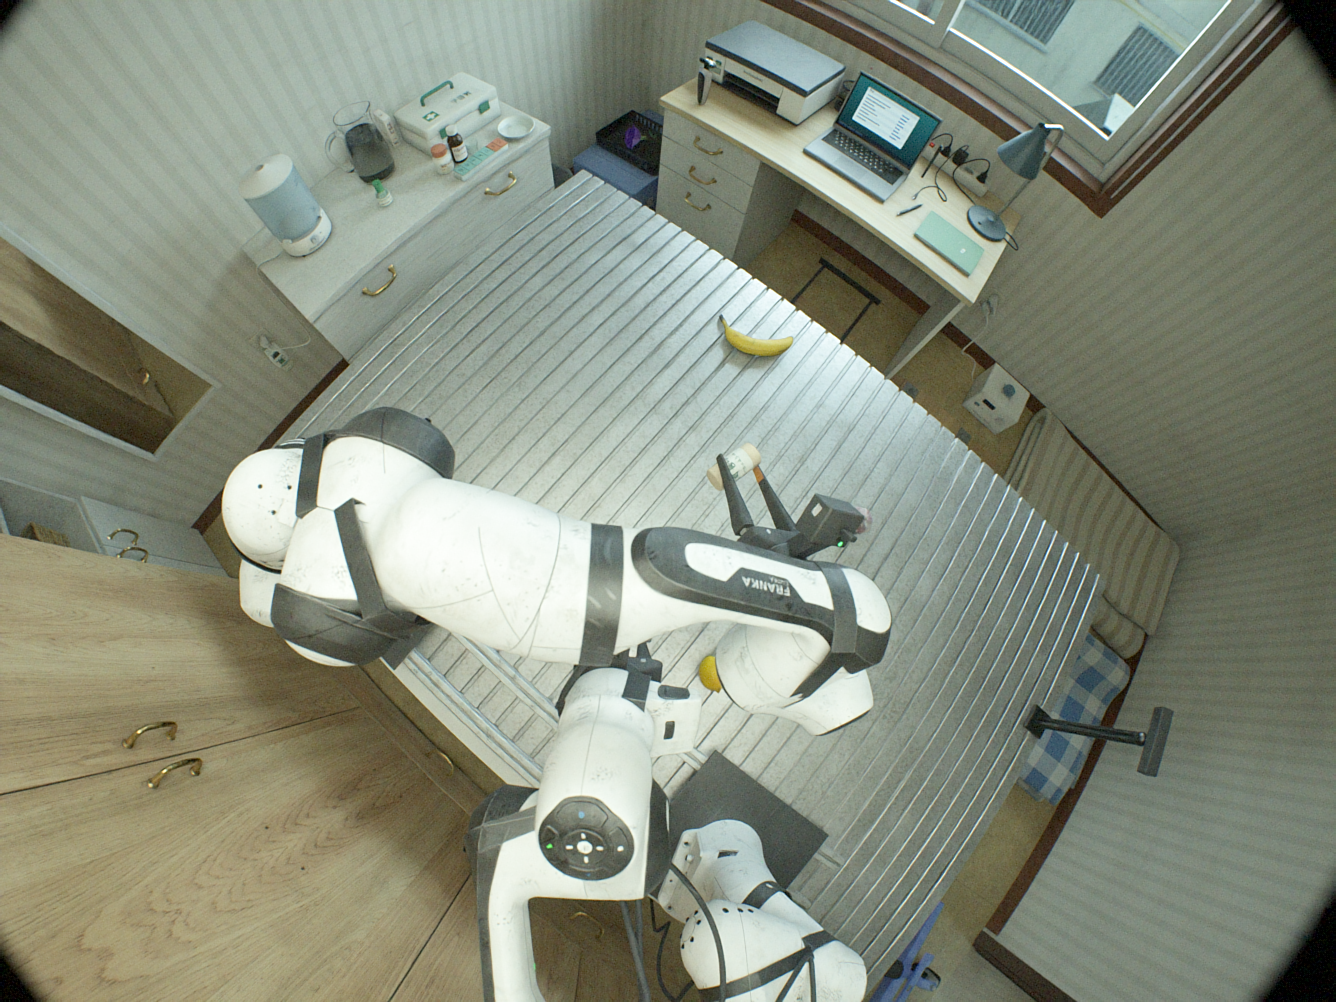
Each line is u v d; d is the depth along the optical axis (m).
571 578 0.323
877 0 1.215
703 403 1.066
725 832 0.774
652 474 1.030
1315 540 1.067
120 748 0.524
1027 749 0.895
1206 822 0.945
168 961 0.341
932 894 0.806
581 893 0.344
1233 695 1.116
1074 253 1.350
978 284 1.264
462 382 1.051
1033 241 1.437
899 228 1.297
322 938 0.552
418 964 0.640
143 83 0.648
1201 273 1.045
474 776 1.493
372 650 0.330
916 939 1.312
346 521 0.322
